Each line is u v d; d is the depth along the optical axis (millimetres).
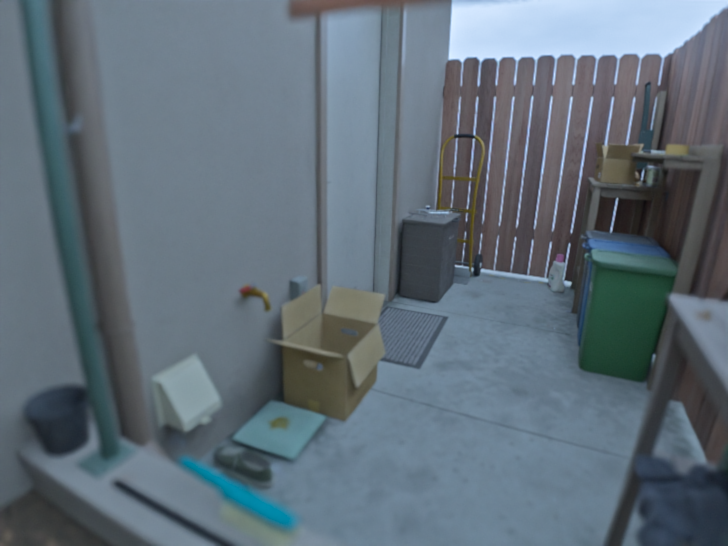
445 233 2875
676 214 2218
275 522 695
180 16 1125
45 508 888
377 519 1249
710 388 684
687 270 1750
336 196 2337
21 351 888
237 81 1366
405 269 3024
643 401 1858
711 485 826
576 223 3319
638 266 1854
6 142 803
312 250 1971
